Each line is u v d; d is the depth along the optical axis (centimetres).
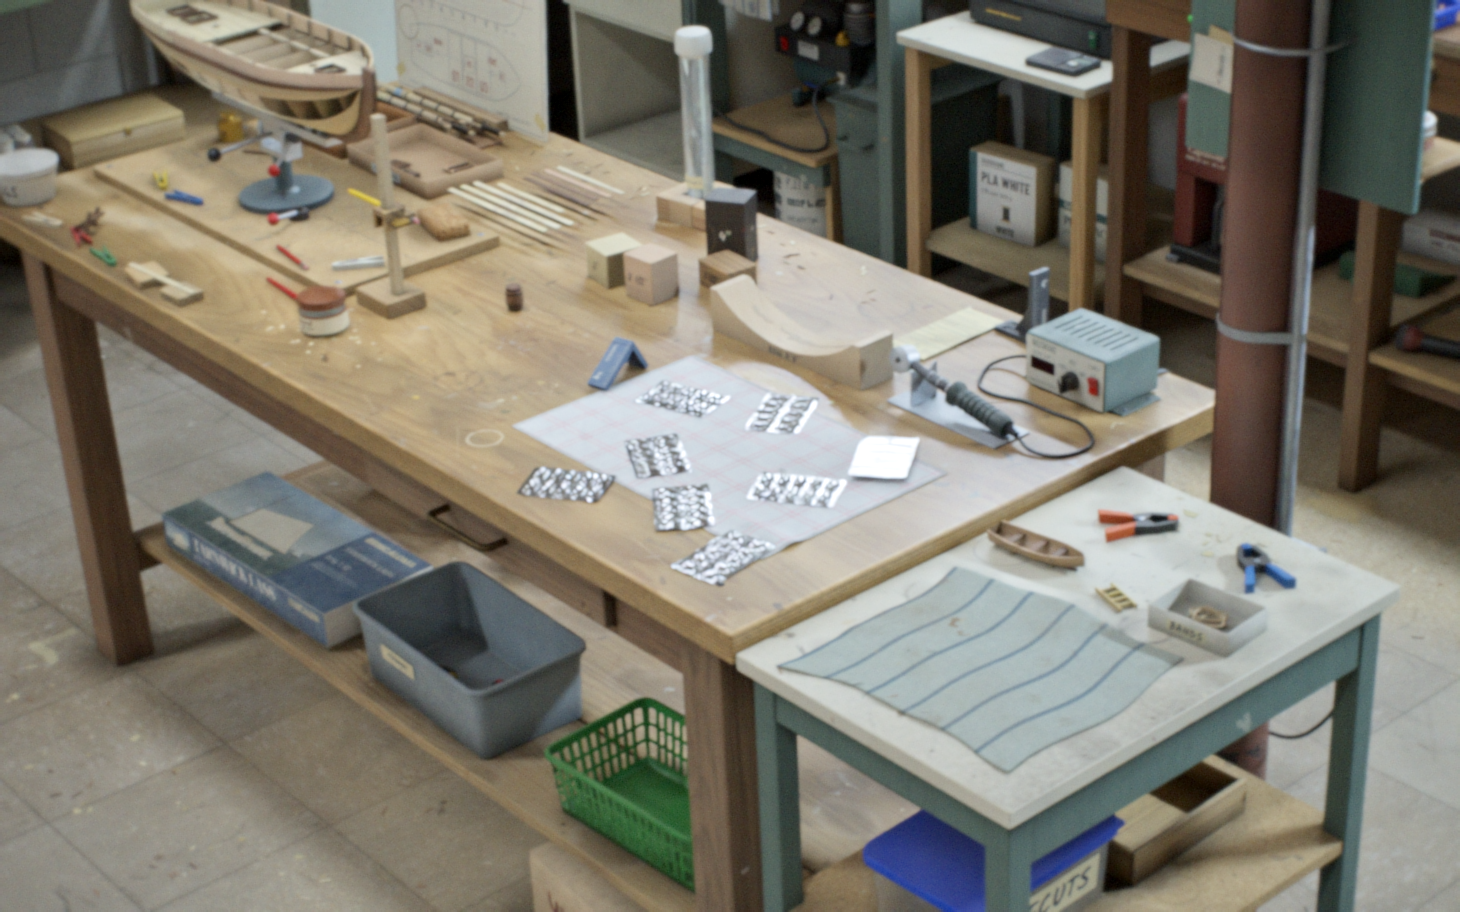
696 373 312.9
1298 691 260.0
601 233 356.5
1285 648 253.6
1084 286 479.6
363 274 341.7
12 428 491.5
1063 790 234.7
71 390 385.8
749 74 567.3
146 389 505.3
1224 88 282.5
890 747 241.2
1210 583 265.8
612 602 281.8
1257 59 266.0
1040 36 483.6
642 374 313.6
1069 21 476.3
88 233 364.4
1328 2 261.7
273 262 348.0
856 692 249.4
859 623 260.8
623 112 602.8
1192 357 499.4
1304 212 272.7
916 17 501.3
